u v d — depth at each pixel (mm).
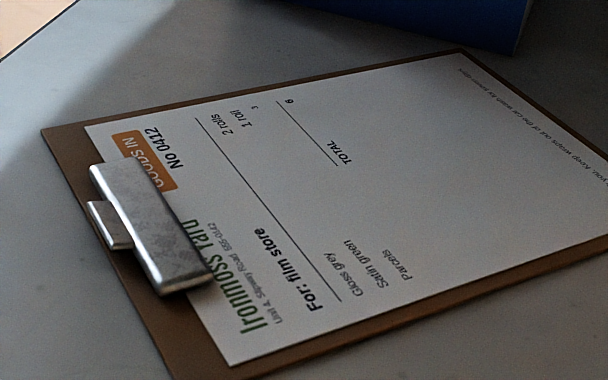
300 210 474
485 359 403
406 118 564
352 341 401
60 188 476
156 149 508
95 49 607
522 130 566
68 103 547
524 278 449
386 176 508
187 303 409
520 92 610
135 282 417
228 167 500
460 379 391
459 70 626
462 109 581
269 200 479
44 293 410
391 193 495
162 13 664
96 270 426
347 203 483
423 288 432
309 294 421
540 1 754
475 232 473
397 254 452
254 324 401
